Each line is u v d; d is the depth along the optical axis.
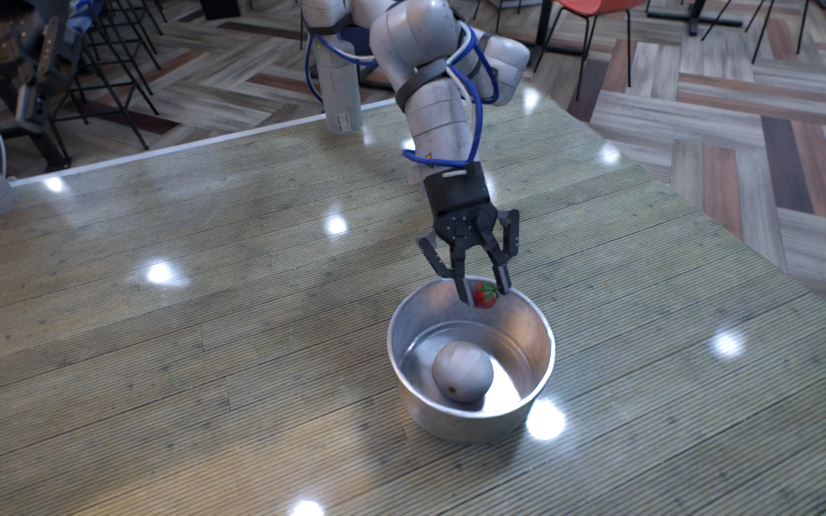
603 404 0.629
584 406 0.628
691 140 2.491
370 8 0.906
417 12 0.496
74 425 0.624
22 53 0.418
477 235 0.558
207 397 0.649
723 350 0.685
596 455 0.582
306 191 0.980
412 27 0.503
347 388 0.654
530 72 3.126
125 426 0.622
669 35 3.531
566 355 0.685
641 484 0.556
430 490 0.557
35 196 0.988
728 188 2.191
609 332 0.712
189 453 0.594
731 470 0.566
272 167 1.046
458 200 0.526
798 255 1.874
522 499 0.548
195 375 0.674
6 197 0.946
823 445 0.584
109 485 0.569
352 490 0.559
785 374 0.655
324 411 0.631
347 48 1.005
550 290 0.773
